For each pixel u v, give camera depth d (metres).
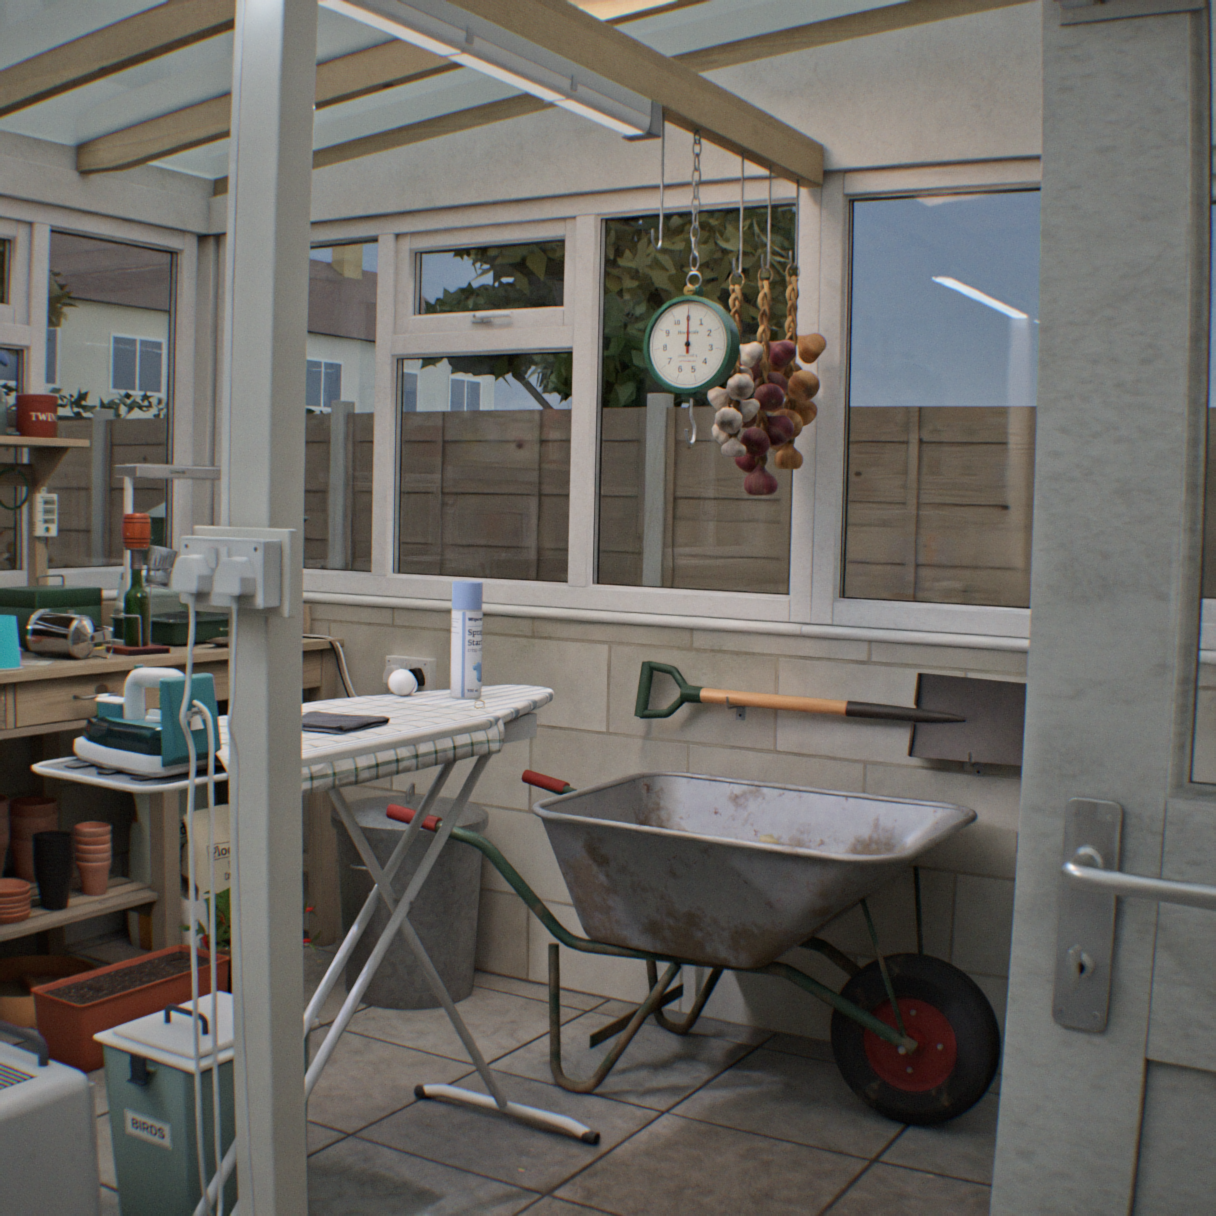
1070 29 1.034
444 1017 3.599
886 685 3.361
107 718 2.101
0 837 3.462
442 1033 3.488
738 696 3.489
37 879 3.402
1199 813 1.010
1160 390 1.013
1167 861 1.024
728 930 2.950
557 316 3.829
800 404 3.358
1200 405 1.011
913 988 2.952
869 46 3.321
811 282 3.452
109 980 3.308
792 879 2.823
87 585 4.102
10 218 3.797
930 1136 2.931
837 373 3.432
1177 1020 1.022
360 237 4.126
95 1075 3.121
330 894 4.146
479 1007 3.680
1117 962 1.047
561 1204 2.616
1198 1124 1.021
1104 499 1.041
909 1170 2.770
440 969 3.656
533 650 3.836
